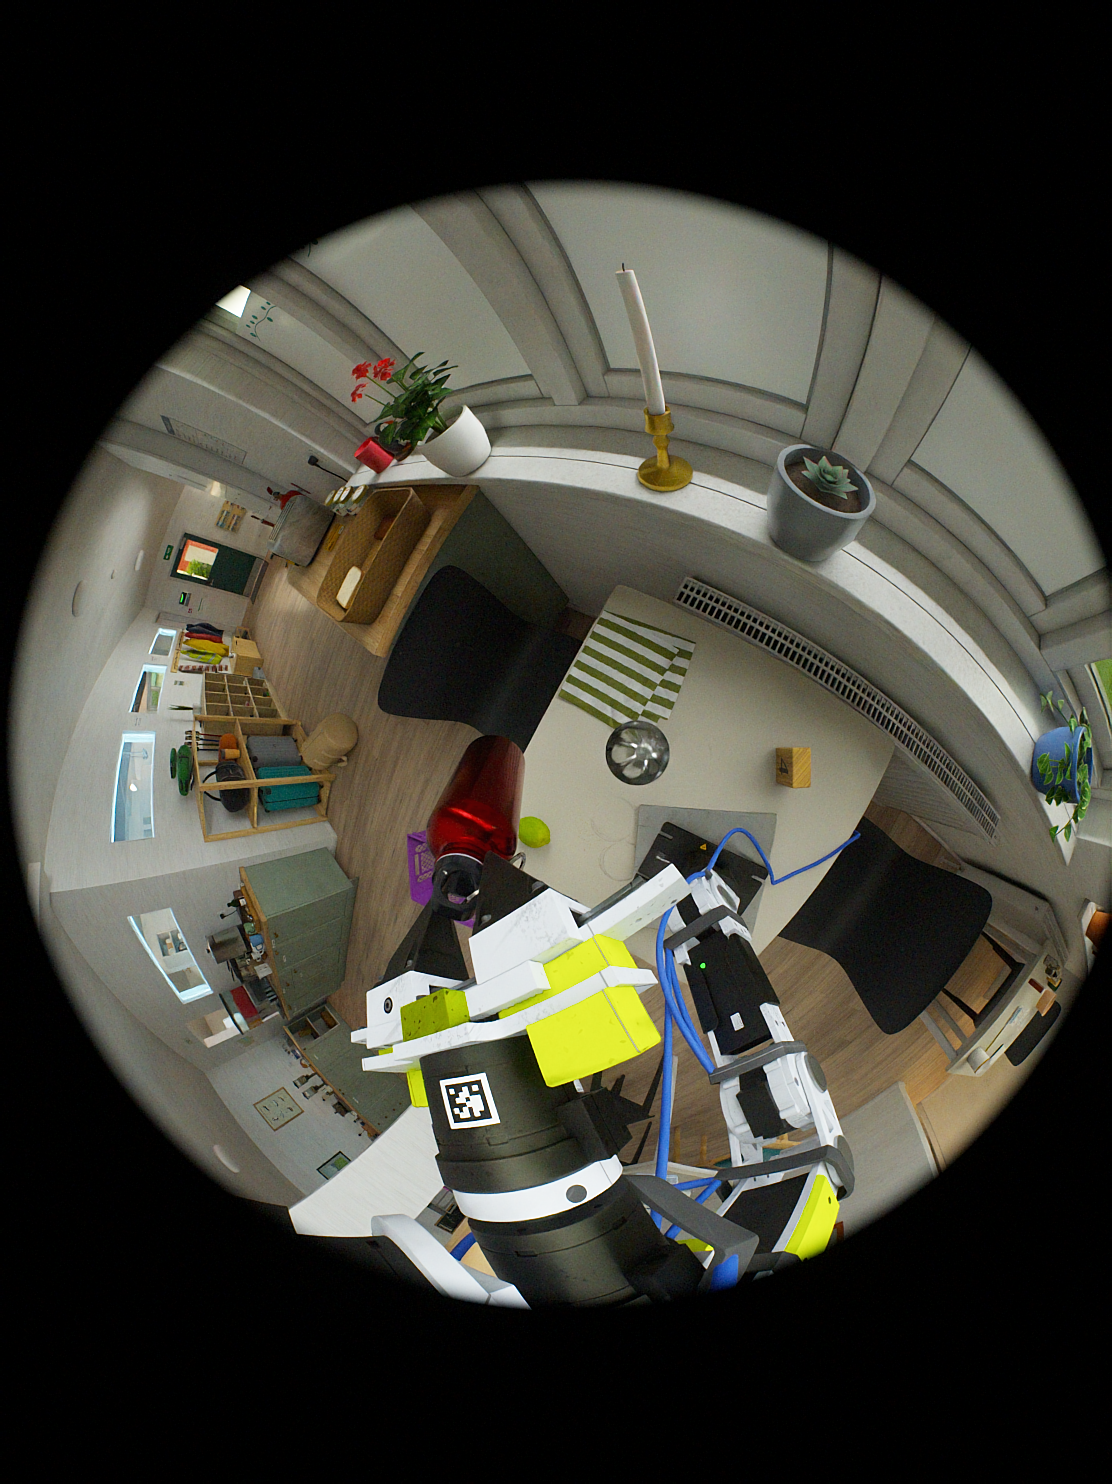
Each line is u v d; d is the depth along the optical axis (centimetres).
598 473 34.9
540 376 27.4
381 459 51.7
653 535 48.9
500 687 94.4
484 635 81.0
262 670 286.0
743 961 21.5
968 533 10.6
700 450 29.6
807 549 23.2
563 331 17.1
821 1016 86.9
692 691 47.8
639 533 50.6
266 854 141.7
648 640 49.5
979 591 13.6
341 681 199.4
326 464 57.2
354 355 17.7
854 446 14.4
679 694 48.5
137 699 151.7
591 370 23.9
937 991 19.8
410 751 168.4
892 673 35.8
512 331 17.8
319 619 221.9
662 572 61.4
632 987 7.4
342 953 198.9
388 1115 153.7
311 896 149.6
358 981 214.2
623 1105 78.3
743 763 45.0
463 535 63.1
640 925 9.7
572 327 16.1
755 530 28.2
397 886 176.8
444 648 73.8
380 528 60.4
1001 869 33.0
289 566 281.1
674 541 47.2
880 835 56.4
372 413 43.4
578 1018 6.0
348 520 72.4
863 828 58.8
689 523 32.5
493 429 42.2
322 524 73.4
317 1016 239.8
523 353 22.5
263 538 336.8
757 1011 16.8
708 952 25.4
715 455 28.9
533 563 91.4
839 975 87.1
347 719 181.8
